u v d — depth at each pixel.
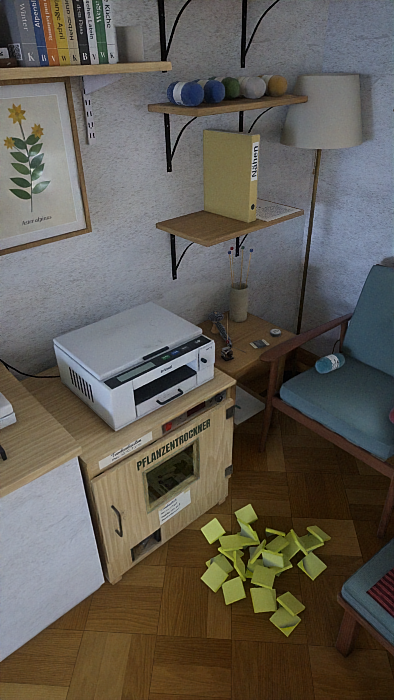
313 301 2.699
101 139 1.593
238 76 1.862
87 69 1.206
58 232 1.603
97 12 1.190
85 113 1.511
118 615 1.645
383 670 1.483
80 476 1.358
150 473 1.946
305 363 2.909
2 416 1.320
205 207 1.994
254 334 2.162
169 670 1.496
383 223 2.204
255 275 2.439
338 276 2.505
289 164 2.268
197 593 1.704
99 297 1.848
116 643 1.568
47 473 1.269
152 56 1.595
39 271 1.637
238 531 1.918
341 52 2.060
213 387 1.648
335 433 1.896
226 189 1.867
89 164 1.601
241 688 1.450
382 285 2.093
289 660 1.512
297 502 2.033
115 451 1.412
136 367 1.470
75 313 1.804
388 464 1.748
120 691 1.451
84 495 1.402
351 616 1.402
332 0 2.009
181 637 1.579
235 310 2.232
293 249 2.567
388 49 1.914
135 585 1.735
